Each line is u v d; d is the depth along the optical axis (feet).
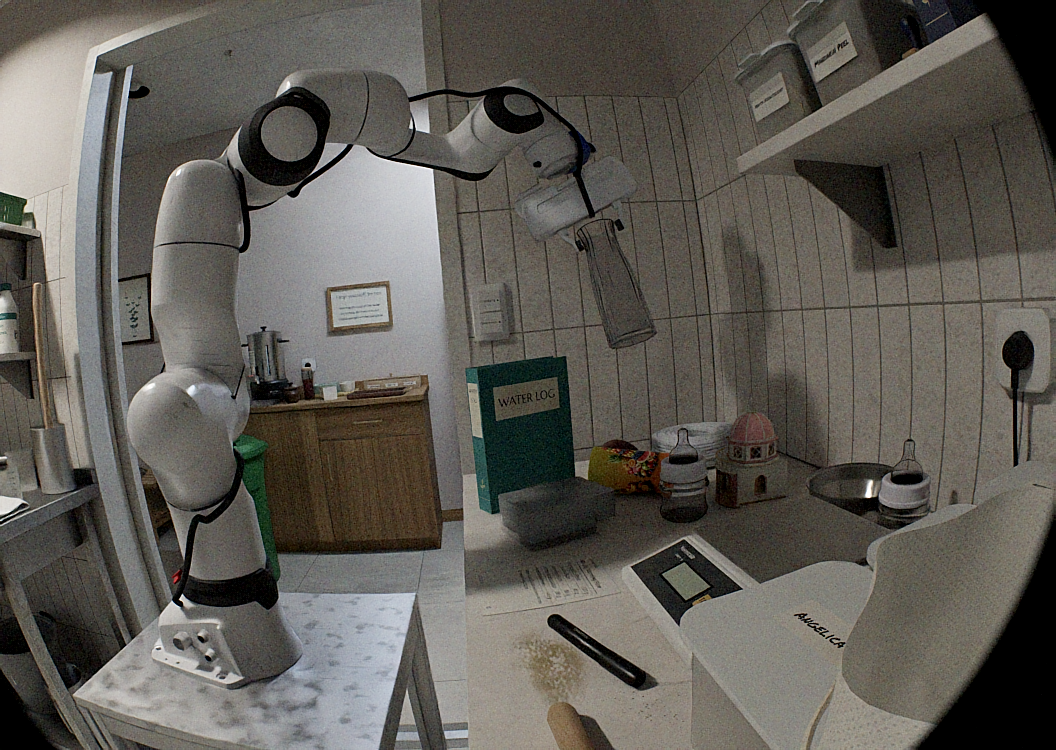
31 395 3.629
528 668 1.290
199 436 1.532
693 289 3.877
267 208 10.216
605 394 3.858
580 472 3.254
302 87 1.946
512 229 3.812
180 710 1.372
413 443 8.948
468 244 3.798
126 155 9.949
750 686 0.622
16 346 3.338
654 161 3.847
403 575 8.002
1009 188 1.058
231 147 1.847
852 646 0.255
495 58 3.781
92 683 1.376
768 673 0.640
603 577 1.802
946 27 0.755
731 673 0.671
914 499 1.326
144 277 10.069
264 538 7.501
